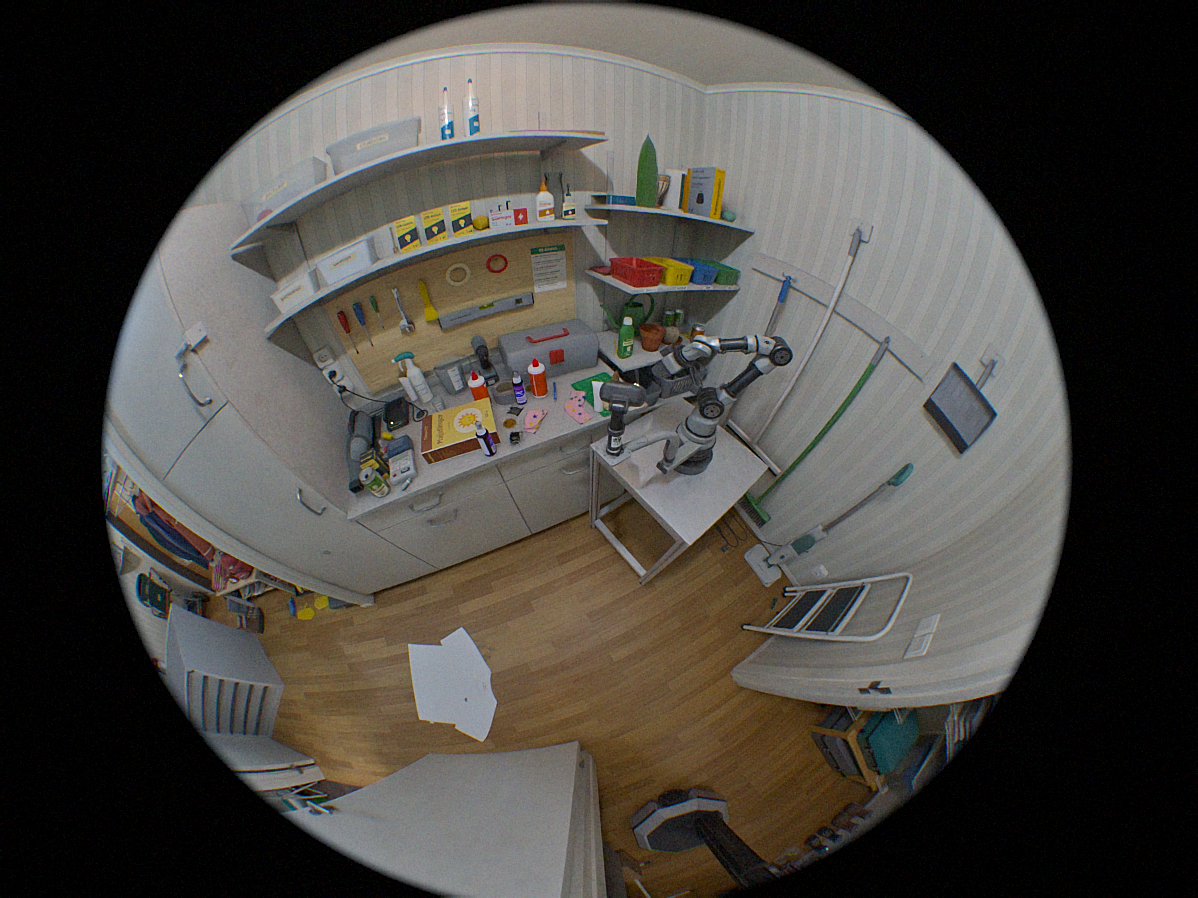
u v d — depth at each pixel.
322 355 0.726
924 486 0.514
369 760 0.525
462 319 0.939
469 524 1.154
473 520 1.144
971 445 0.284
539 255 0.887
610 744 0.858
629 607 1.368
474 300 0.925
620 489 1.608
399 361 0.886
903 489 0.615
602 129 0.484
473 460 0.880
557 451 1.046
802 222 0.552
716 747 0.775
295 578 0.733
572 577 1.480
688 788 0.600
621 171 0.681
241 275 0.208
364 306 0.698
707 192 0.622
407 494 0.798
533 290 1.007
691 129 0.502
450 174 0.485
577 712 0.993
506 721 0.935
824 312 0.714
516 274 0.916
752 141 0.407
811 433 1.018
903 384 0.521
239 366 0.295
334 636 1.071
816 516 1.110
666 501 0.870
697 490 0.892
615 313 1.313
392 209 0.492
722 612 1.311
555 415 1.004
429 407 1.053
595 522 1.547
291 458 0.511
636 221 0.915
